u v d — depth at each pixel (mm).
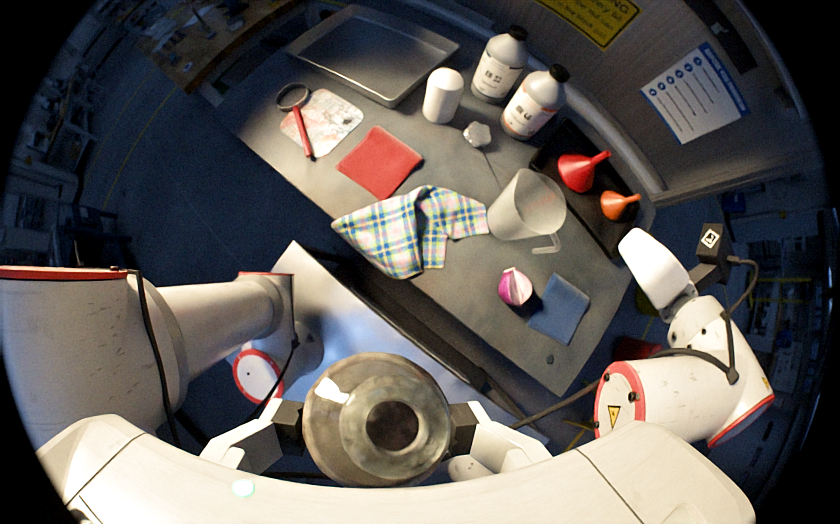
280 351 399
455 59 525
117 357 52
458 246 512
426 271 506
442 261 507
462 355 1243
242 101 478
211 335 166
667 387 92
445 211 496
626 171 560
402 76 511
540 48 498
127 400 51
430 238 505
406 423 53
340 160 497
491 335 514
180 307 135
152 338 83
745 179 214
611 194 518
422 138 512
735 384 61
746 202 1297
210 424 1223
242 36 488
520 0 374
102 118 1055
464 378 1122
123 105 1121
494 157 524
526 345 520
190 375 131
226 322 198
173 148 1236
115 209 1155
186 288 166
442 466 601
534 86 359
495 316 515
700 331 123
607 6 231
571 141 541
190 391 1218
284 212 1316
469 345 1380
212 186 1274
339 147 497
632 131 507
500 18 474
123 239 1093
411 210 470
